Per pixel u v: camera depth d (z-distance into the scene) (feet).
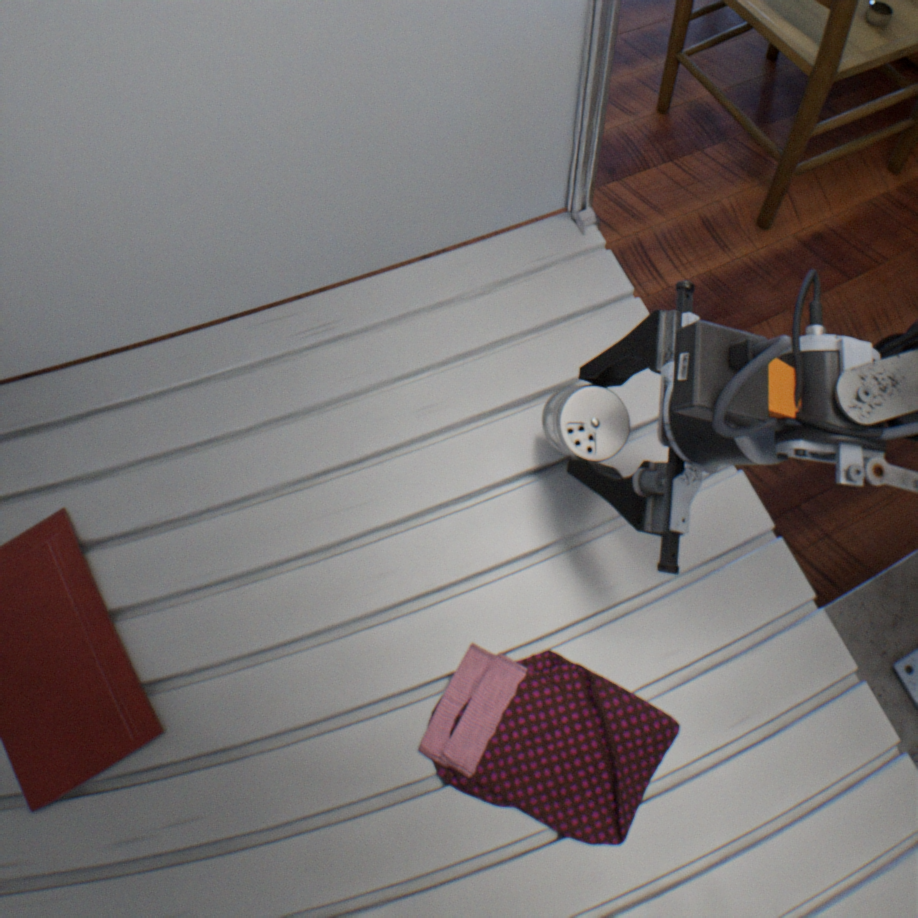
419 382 2.135
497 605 1.669
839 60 4.065
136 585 1.729
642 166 5.629
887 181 5.319
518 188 2.418
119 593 1.712
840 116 4.598
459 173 2.267
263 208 2.075
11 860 1.215
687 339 1.167
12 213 1.791
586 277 2.367
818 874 1.133
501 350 2.197
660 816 1.283
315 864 1.251
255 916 1.163
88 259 1.975
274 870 1.240
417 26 1.856
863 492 3.711
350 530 1.827
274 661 1.591
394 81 1.944
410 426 2.036
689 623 1.595
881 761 1.314
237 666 1.611
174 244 2.048
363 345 2.236
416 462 1.957
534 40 2.024
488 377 2.134
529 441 1.981
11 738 1.414
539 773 1.351
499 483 1.904
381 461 1.999
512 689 1.490
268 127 1.896
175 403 2.116
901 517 3.576
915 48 4.346
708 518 1.781
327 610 1.679
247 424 2.061
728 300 4.719
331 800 1.356
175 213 1.975
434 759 1.405
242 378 2.171
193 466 1.971
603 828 1.259
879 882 1.093
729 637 1.560
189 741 1.451
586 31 2.055
